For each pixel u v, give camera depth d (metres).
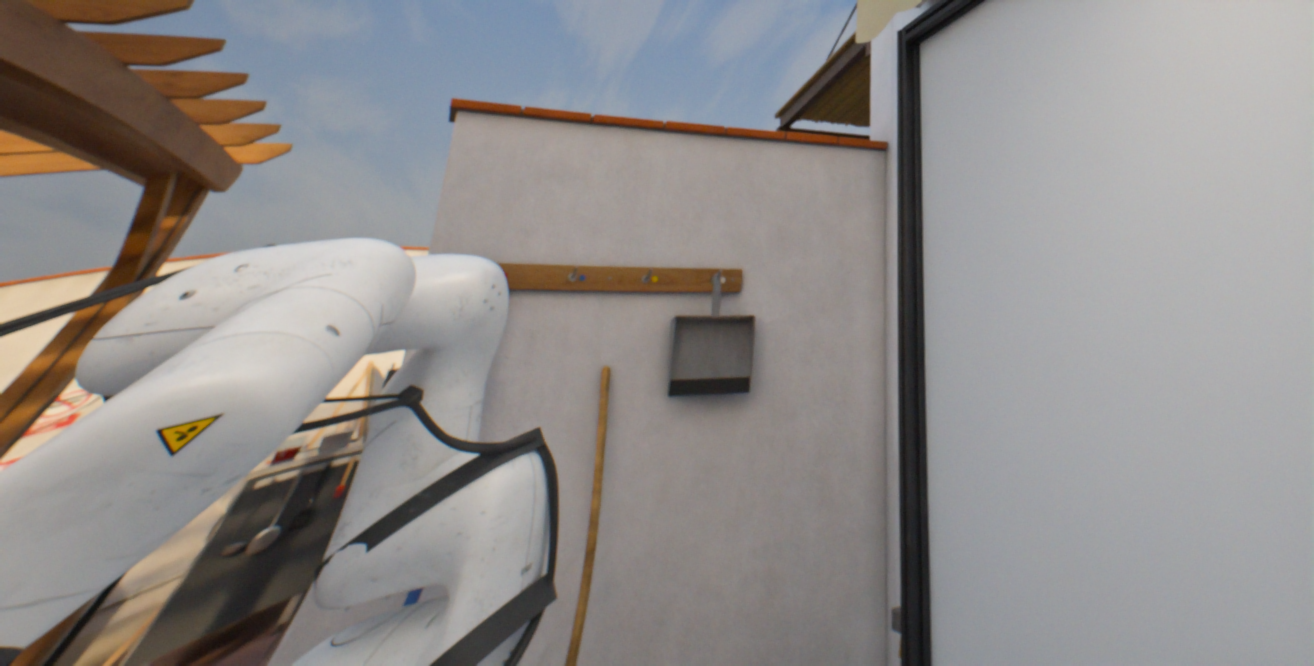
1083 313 0.907
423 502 0.729
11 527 0.534
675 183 2.631
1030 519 0.918
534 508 0.759
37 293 7.825
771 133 2.834
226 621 6.207
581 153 2.517
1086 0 1.002
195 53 3.644
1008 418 0.985
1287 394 0.679
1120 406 0.835
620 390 2.338
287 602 7.025
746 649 2.271
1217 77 0.805
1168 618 0.737
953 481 1.056
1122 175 0.893
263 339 0.577
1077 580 0.839
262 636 6.351
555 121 2.512
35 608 0.541
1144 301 0.834
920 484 1.100
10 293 7.795
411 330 0.738
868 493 2.590
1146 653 0.751
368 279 0.646
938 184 1.226
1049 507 0.895
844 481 2.566
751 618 2.300
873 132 3.198
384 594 0.734
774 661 2.296
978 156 1.146
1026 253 1.013
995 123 1.124
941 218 1.200
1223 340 0.744
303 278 0.626
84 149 4.039
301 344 0.584
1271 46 0.757
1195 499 0.736
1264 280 0.719
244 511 6.314
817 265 2.776
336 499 6.473
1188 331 0.779
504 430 2.162
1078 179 0.954
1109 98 0.933
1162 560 0.754
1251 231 0.740
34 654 7.200
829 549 2.469
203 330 0.625
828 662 2.362
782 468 2.487
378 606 1.977
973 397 1.053
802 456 2.529
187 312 0.627
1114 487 0.821
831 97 4.148
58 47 3.197
